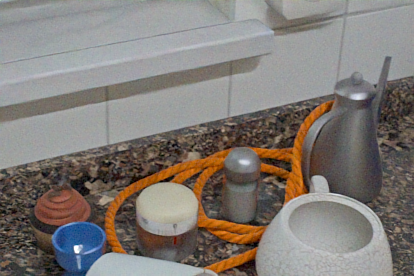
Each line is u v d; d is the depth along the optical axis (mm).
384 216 1001
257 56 1050
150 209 896
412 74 1182
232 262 912
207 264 921
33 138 965
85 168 991
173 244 907
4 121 939
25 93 888
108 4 1026
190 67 964
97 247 848
